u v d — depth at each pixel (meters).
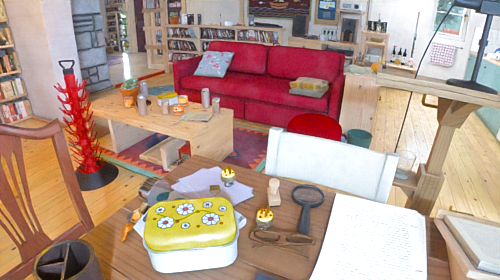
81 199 0.808
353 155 0.738
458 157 2.487
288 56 3.063
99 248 0.504
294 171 0.817
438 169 0.851
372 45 4.995
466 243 0.414
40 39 2.446
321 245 0.547
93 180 1.862
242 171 0.793
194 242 0.443
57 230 1.454
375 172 0.713
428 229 0.583
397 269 0.470
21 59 2.721
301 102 2.659
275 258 0.515
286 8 4.501
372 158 0.710
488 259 0.355
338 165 0.766
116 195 1.808
